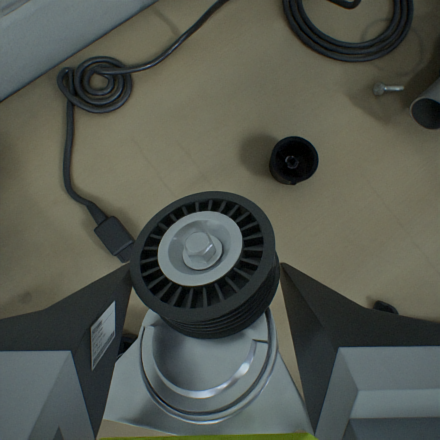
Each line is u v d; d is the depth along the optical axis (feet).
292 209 0.976
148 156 0.976
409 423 0.227
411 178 1.015
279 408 0.365
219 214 0.428
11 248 0.908
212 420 0.361
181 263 0.409
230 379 0.369
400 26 1.083
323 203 0.985
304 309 0.333
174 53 1.036
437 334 0.272
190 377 0.379
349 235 0.973
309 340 0.316
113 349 0.345
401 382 0.221
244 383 0.373
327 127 1.026
